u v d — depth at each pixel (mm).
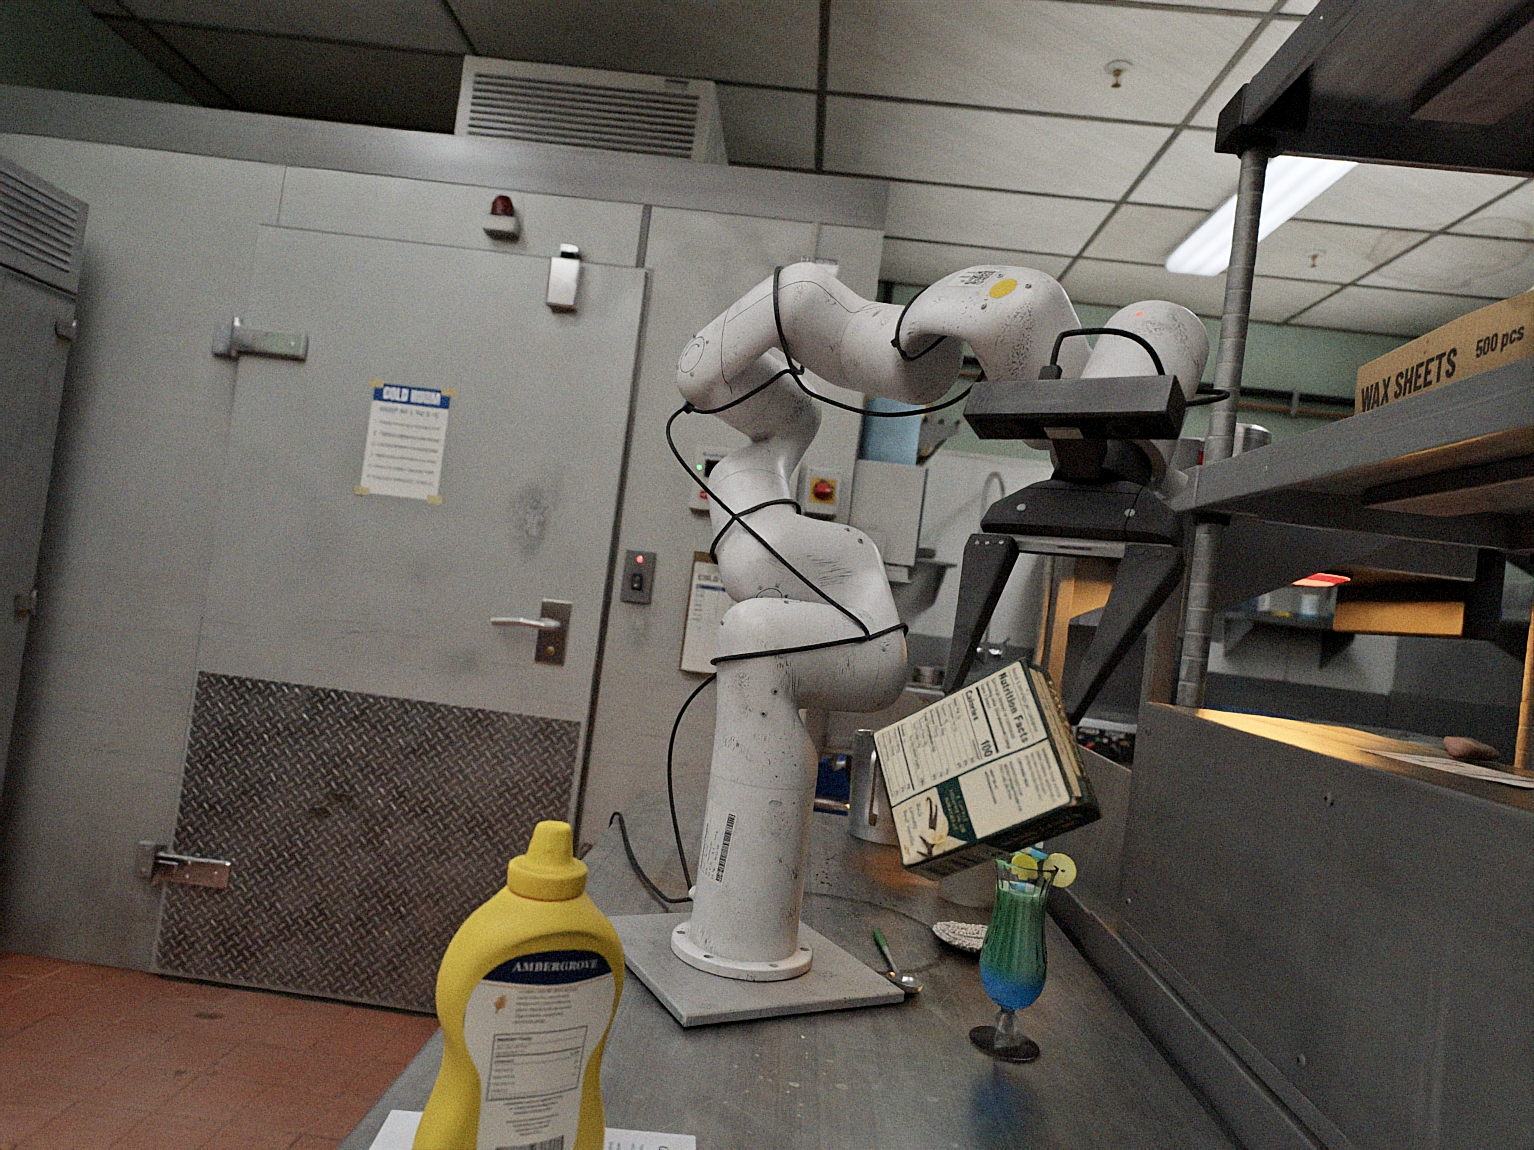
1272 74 924
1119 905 1068
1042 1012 838
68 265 2495
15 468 2406
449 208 2645
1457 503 876
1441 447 604
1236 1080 683
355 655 2582
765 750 813
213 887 2577
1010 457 5129
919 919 1049
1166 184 3693
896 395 854
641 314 2587
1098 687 537
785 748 815
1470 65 884
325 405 2608
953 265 4792
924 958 929
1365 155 1019
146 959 2616
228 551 2608
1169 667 1060
